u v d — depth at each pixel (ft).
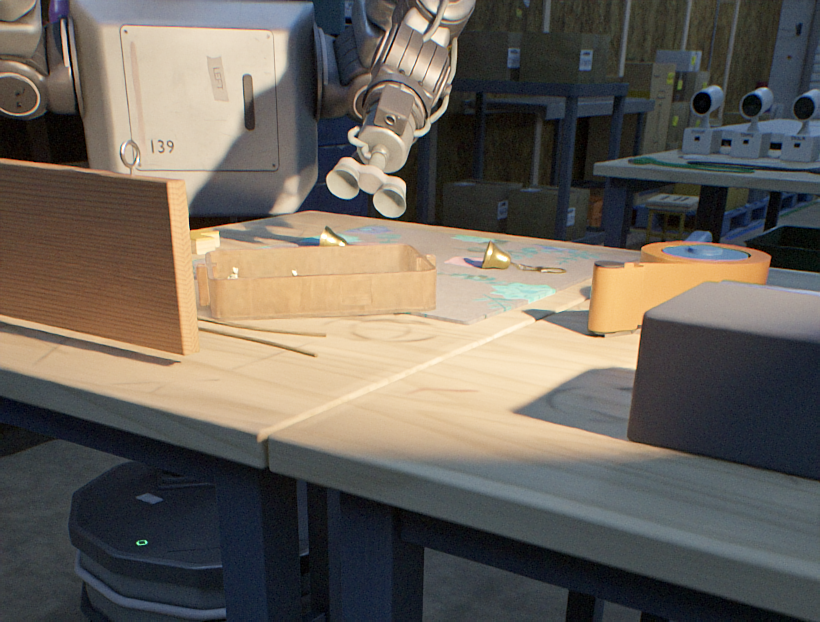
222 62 4.374
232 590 2.275
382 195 3.145
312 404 2.051
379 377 2.235
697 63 22.331
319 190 10.524
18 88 4.267
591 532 1.594
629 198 7.123
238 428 1.921
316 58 4.510
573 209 15.266
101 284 2.267
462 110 16.782
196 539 5.305
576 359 2.413
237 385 2.153
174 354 2.356
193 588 5.136
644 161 6.932
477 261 3.455
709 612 1.678
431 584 6.739
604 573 1.757
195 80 4.382
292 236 3.892
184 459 2.219
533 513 1.638
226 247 3.638
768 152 8.257
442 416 2.006
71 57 4.272
